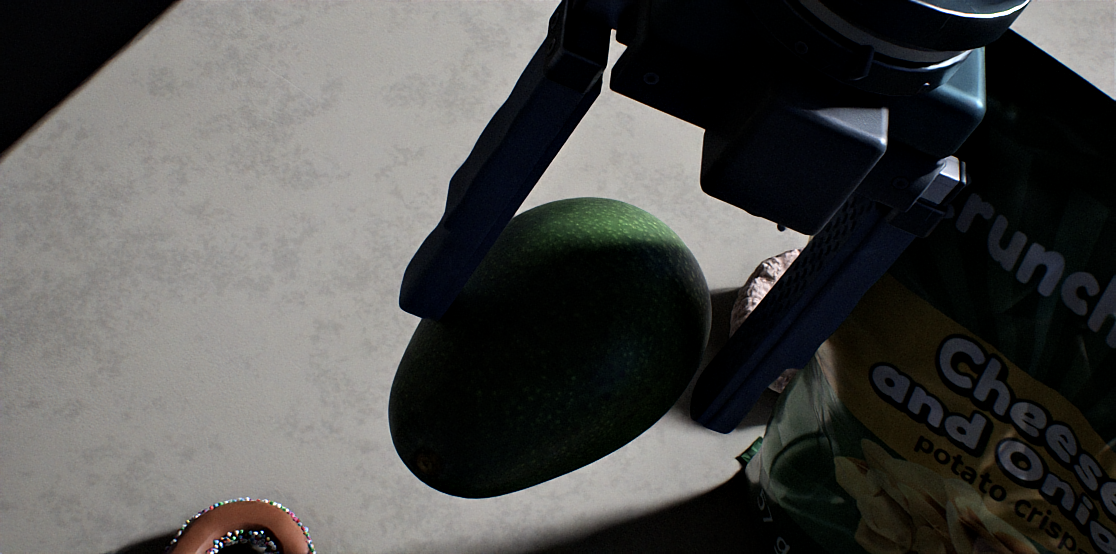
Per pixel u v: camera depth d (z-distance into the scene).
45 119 1.002
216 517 0.908
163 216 0.984
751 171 0.687
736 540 0.939
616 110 1.025
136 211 0.984
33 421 0.938
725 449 0.957
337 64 1.024
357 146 1.007
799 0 0.668
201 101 1.011
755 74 0.685
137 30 1.366
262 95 1.014
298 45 1.027
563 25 0.712
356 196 0.996
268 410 0.948
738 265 0.995
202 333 0.961
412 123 1.014
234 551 0.920
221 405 0.948
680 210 1.005
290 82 1.018
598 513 0.940
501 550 0.929
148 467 0.933
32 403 0.942
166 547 0.905
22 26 1.364
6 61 1.352
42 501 0.923
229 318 0.965
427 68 1.027
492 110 1.020
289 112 1.012
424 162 1.006
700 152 1.019
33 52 1.356
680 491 0.947
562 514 0.938
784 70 0.678
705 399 0.801
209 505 0.928
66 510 0.922
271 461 0.939
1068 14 1.068
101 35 1.363
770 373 0.785
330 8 1.037
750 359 0.782
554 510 0.939
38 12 1.370
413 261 0.783
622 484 0.946
